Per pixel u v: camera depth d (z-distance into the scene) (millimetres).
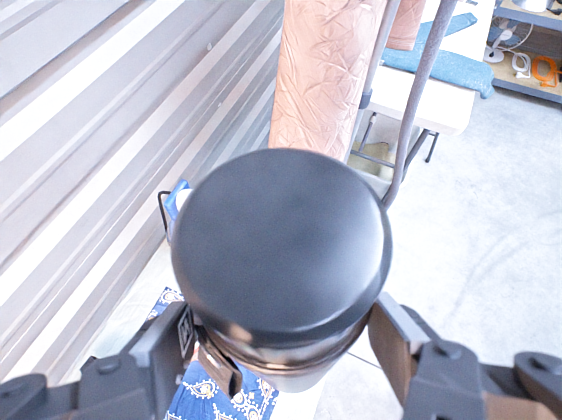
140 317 557
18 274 445
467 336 1375
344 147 582
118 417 56
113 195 548
